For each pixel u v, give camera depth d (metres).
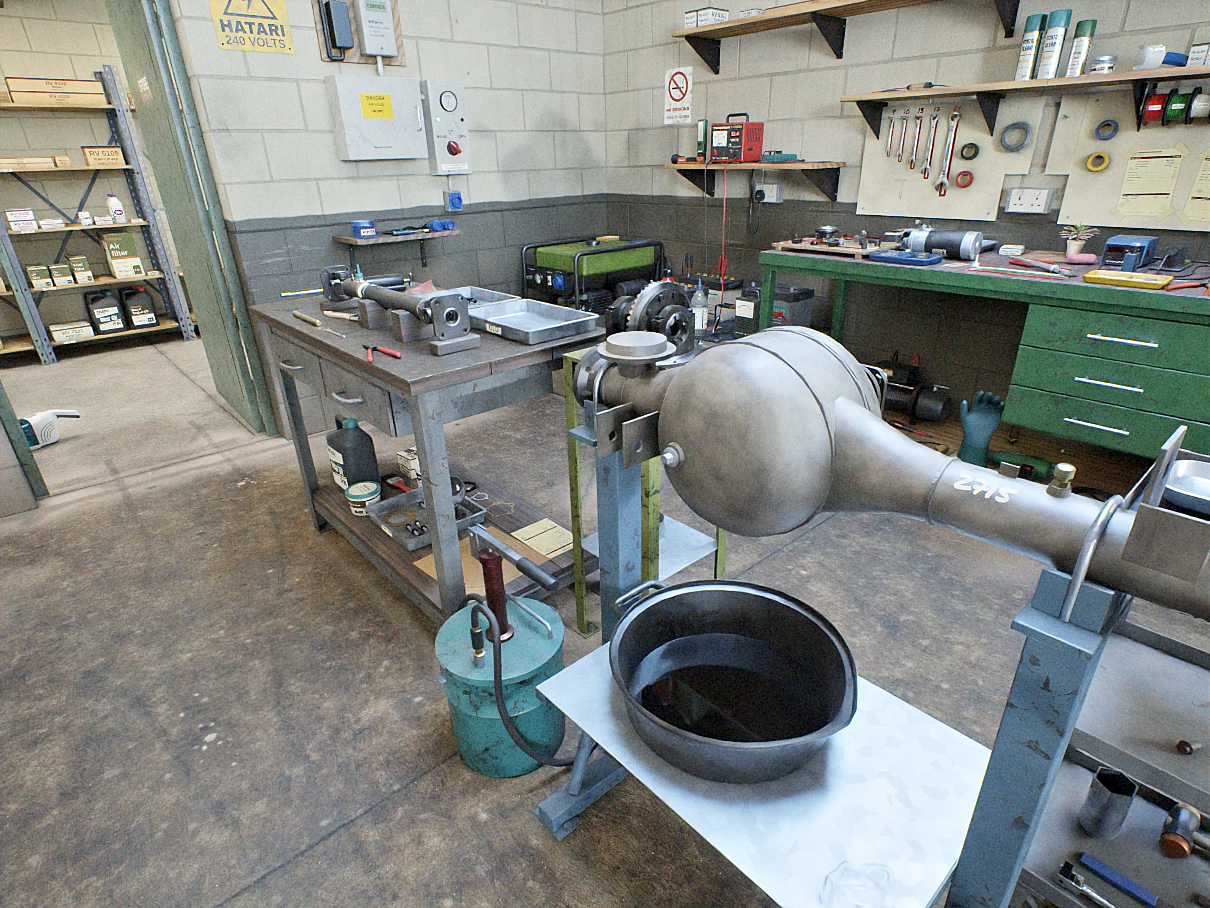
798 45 3.040
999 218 2.652
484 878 1.305
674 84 3.601
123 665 1.885
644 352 1.032
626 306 1.574
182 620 2.064
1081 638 0.636
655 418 1.022
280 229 3.054
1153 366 1.902
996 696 1.702
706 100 3.490
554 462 3.057
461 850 1.359
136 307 5.053
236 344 3.261
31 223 4.521
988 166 2.609
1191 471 1.001
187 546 2.463
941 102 2.680
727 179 3.536
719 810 0.959
